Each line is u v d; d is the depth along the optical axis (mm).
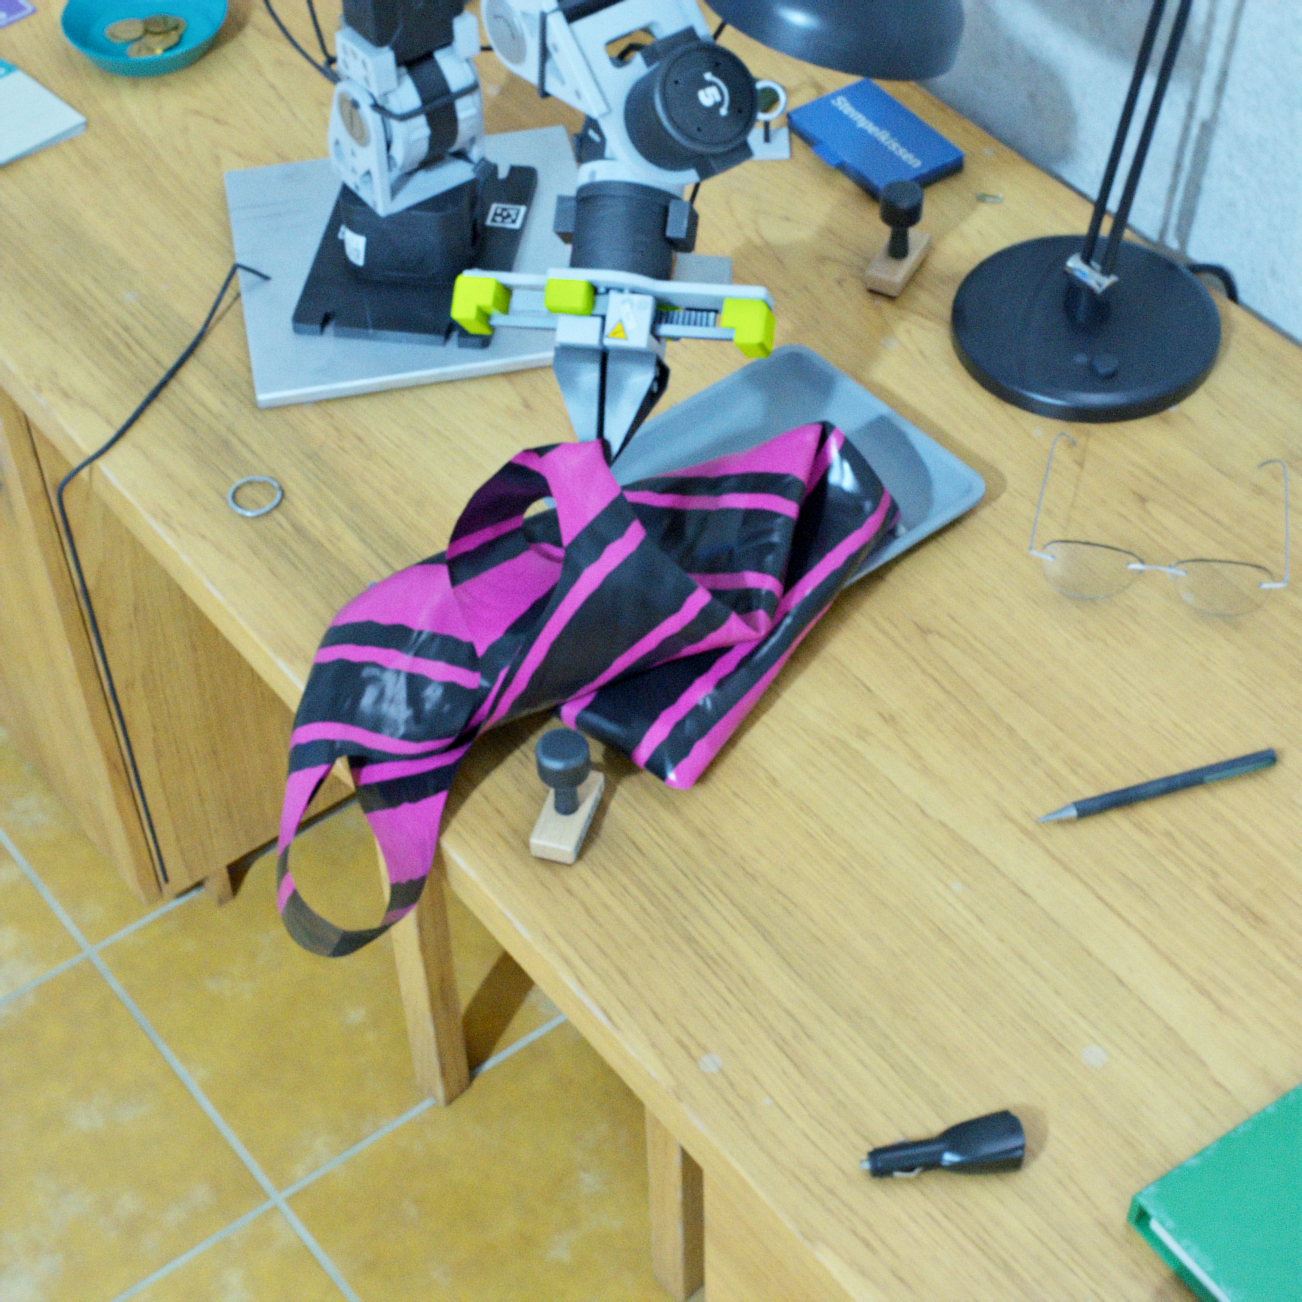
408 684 1364
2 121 1755
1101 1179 1189
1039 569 1456
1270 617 1428
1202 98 1574
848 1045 1241
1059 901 1298
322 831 2301
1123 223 1521
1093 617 1430
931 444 1496
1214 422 1537
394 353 1575
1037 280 1598
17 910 2247
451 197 1573
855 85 1751
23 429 1765
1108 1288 1151
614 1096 2107
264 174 1700
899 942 1282
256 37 1828
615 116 1268
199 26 1832
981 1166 1180
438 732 1354
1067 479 1506
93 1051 2146
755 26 1206
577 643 1314
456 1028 2040
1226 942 1279
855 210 1681
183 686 2034
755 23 1206
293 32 1832
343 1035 2152
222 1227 2031
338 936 1320
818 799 1345
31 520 1822
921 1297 1150
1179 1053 1235
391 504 1502
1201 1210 1148
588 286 1291
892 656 1413
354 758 1374
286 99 1777
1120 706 1385
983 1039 1242
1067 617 1431
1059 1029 1245
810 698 1393
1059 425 1538
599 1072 2123
